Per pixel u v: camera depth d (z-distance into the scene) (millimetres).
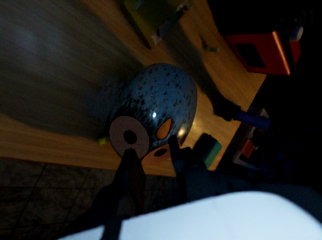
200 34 360
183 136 239
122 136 237
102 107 286
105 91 279
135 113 214
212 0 347
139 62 298
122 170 101
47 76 225
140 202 106
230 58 453
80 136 282
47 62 220
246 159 1685
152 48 304
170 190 2195
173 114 217
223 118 504
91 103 273
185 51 352
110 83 280
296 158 3213
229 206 50
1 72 198
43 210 1252
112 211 76
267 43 346
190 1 300
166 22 287
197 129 478
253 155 1771
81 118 272
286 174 2890
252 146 1639
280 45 345
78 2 217
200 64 392
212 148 497
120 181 95
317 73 2543
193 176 79
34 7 195
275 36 321
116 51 268
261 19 325
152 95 215
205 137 518
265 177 2904
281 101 3553
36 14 198
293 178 3842
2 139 220
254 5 344
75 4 216
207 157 497
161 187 2051
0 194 1048
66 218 1397
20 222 1182
